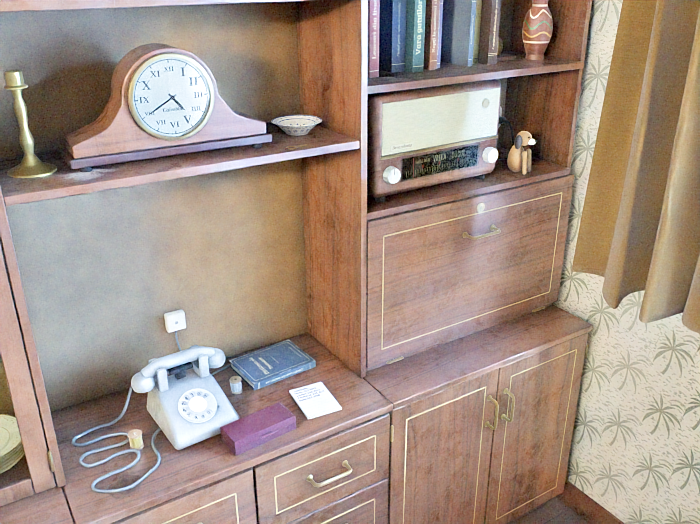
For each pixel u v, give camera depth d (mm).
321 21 1581
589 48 1911
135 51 1353
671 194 1388
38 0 1117
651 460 2044
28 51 1391
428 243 1773
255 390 1761
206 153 1454
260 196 1794
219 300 1835
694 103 1317
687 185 1393
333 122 1636
